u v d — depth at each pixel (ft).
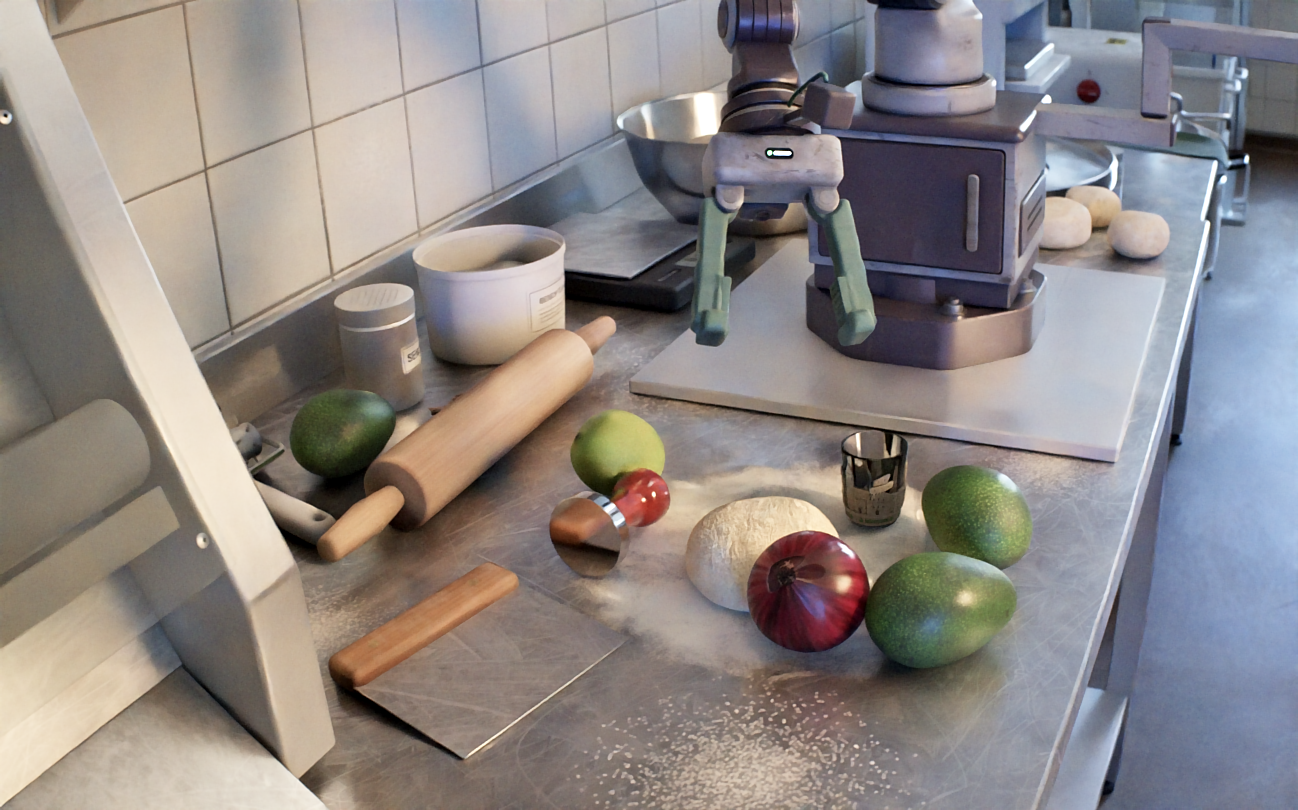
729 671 2.678
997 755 2.363
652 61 6.121
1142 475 3.300
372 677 2.655
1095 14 16.364
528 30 5.142
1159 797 6.273
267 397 4.002
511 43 5.048
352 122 4.278
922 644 2.544
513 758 2.462
